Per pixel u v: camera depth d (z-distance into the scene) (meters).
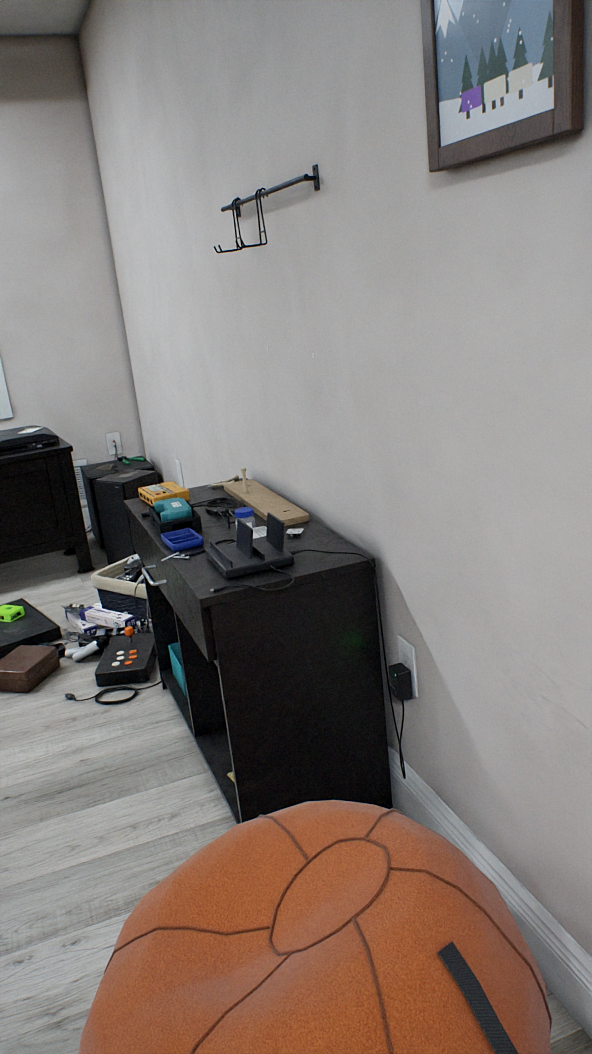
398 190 1.360
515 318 1.134
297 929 1.200
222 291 2.428
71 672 2.765
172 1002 1.123
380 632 1.815
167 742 2.277
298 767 1.774
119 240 3.829
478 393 1.258
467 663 1.466
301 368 1.945
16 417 4.094
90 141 3.907
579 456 1.066
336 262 1.644
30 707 2.558
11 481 3.518
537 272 1.071
